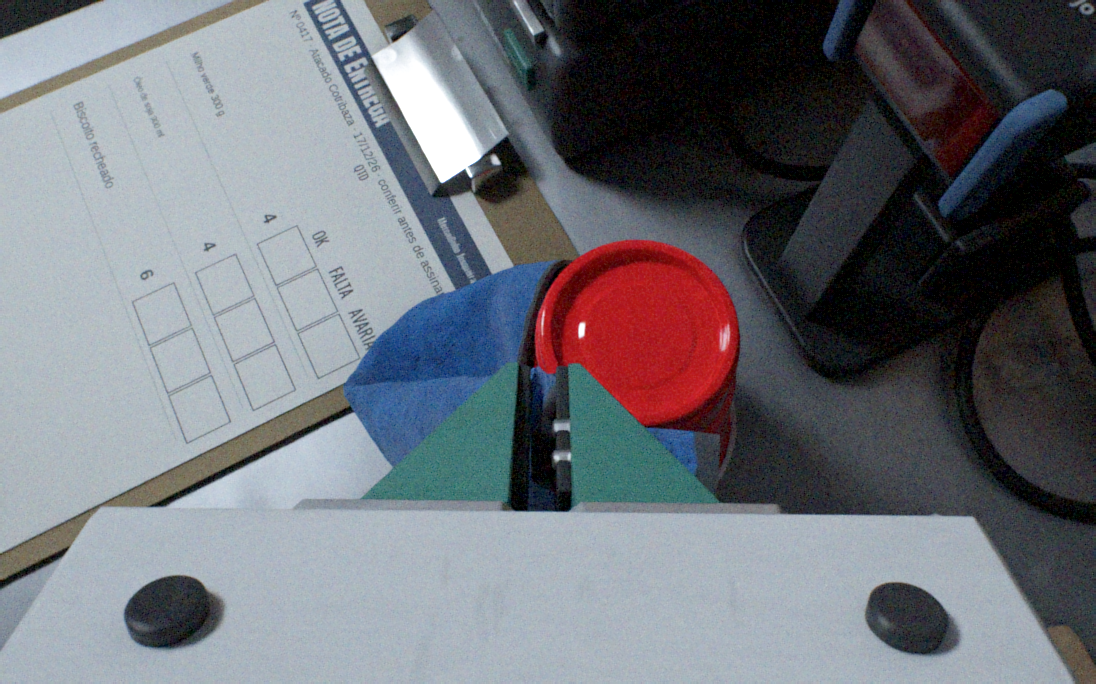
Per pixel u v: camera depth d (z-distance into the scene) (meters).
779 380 0.374
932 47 0.227
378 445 0.303
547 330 0.269
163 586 0.068
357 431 0.371
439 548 0.075
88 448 0.368
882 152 0.270
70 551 0.074
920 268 0.365
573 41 0.343
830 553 0.075
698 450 0.151
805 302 0.364
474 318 0.358
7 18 0.640
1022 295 0.385
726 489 0.359
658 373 0.268
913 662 0.066
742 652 0.066
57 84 0.434
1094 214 0.398
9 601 0.350
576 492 0.110
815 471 0.360
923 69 0.234
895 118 0.262
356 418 0.373
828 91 0.424
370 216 0.403
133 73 0.434
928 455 0.361
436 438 0.121
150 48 0.440
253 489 0.364
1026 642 0.067
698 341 0.272
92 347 0.383
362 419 0.315
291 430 0.369
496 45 0.419
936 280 0.358
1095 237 0.375
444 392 0.212
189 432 0.369
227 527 0.076
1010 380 0.372
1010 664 0.066
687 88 0.397
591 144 0.401
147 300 0.391
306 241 0.399
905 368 0.375
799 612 0.069
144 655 0.064
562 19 0.319
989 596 0.071
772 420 0.368
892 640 0.066
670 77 0.382
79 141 0.421
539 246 0.396
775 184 0.407
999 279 0.370
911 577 0.073
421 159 0.406
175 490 0.361
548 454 0.136
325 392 0.374
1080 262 0.390
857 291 0.375
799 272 0.358
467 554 0.074
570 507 0.120
